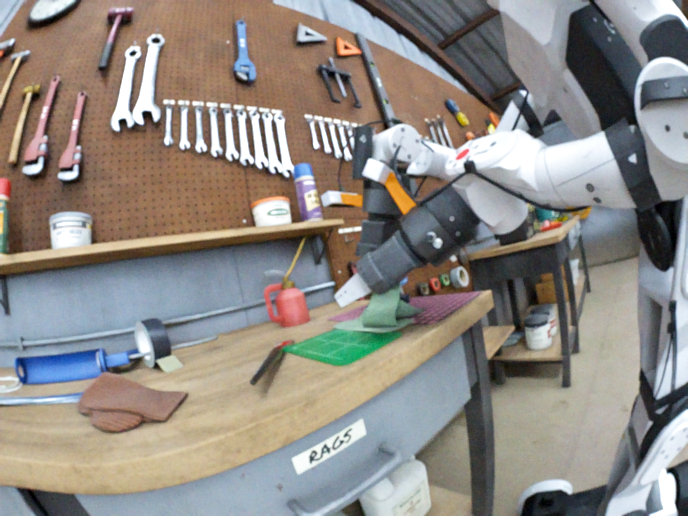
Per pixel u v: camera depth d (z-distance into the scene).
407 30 2.141
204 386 0.315
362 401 0.282
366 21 1.879
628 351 1.067
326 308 0.857
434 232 0.326
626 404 0.688
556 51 0.232
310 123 1.077
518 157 0.241
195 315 0.684
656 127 0.094
